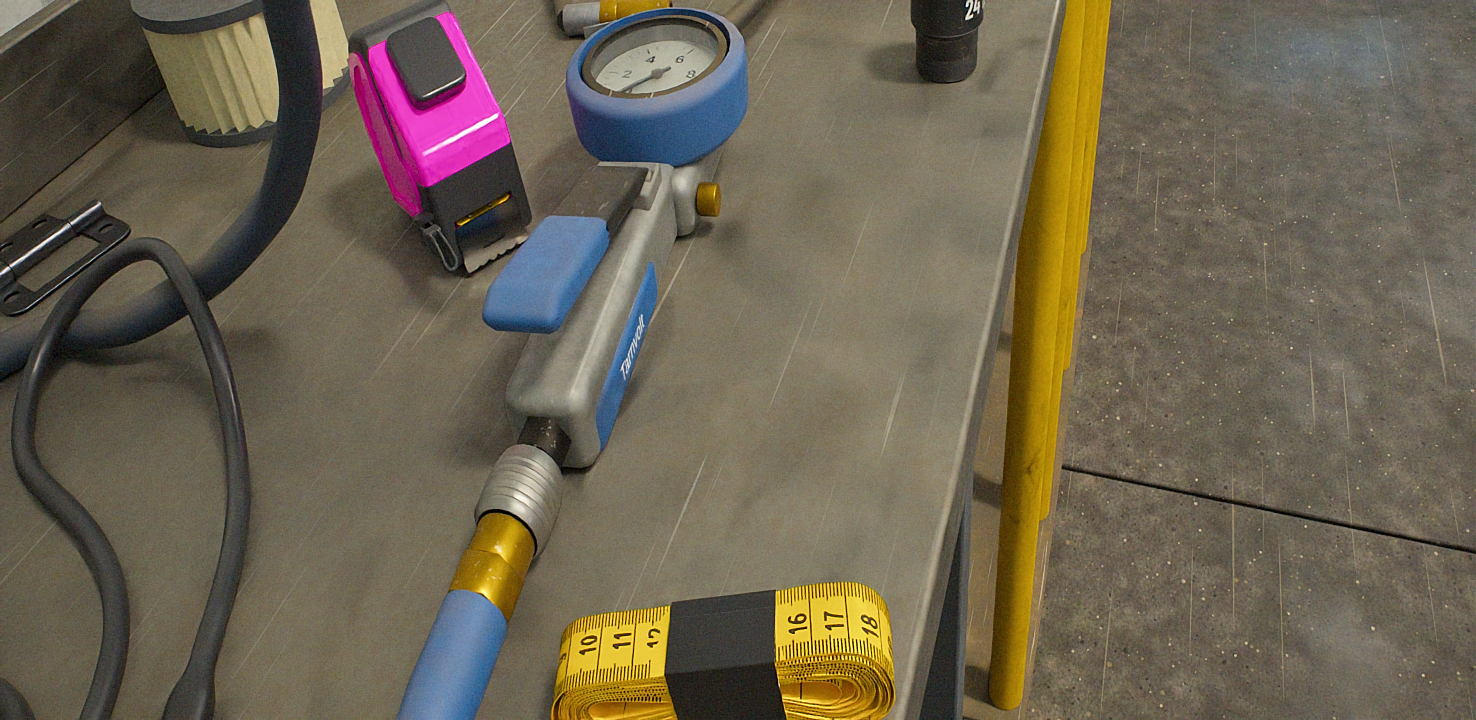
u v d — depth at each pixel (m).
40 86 0.532
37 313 0.464
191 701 0.303
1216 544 1.415
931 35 0.497
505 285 0.331
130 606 0.344
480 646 0.293
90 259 0.486
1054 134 0.853
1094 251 1.855
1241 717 1.246
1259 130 2.050
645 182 0.412
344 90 0.574
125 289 0.469
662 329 0.410
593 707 0.287
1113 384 1.634
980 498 1.504
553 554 0.341
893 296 0.408
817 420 0.368
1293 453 1.504
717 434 0.369
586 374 0.353
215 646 0.319
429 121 0.426
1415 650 1.278
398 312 0.436
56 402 0.421
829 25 0.564
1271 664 1.287
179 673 0.324
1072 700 1.285
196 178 0.529
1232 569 1.385
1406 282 1.717
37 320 0.433
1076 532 1.454
